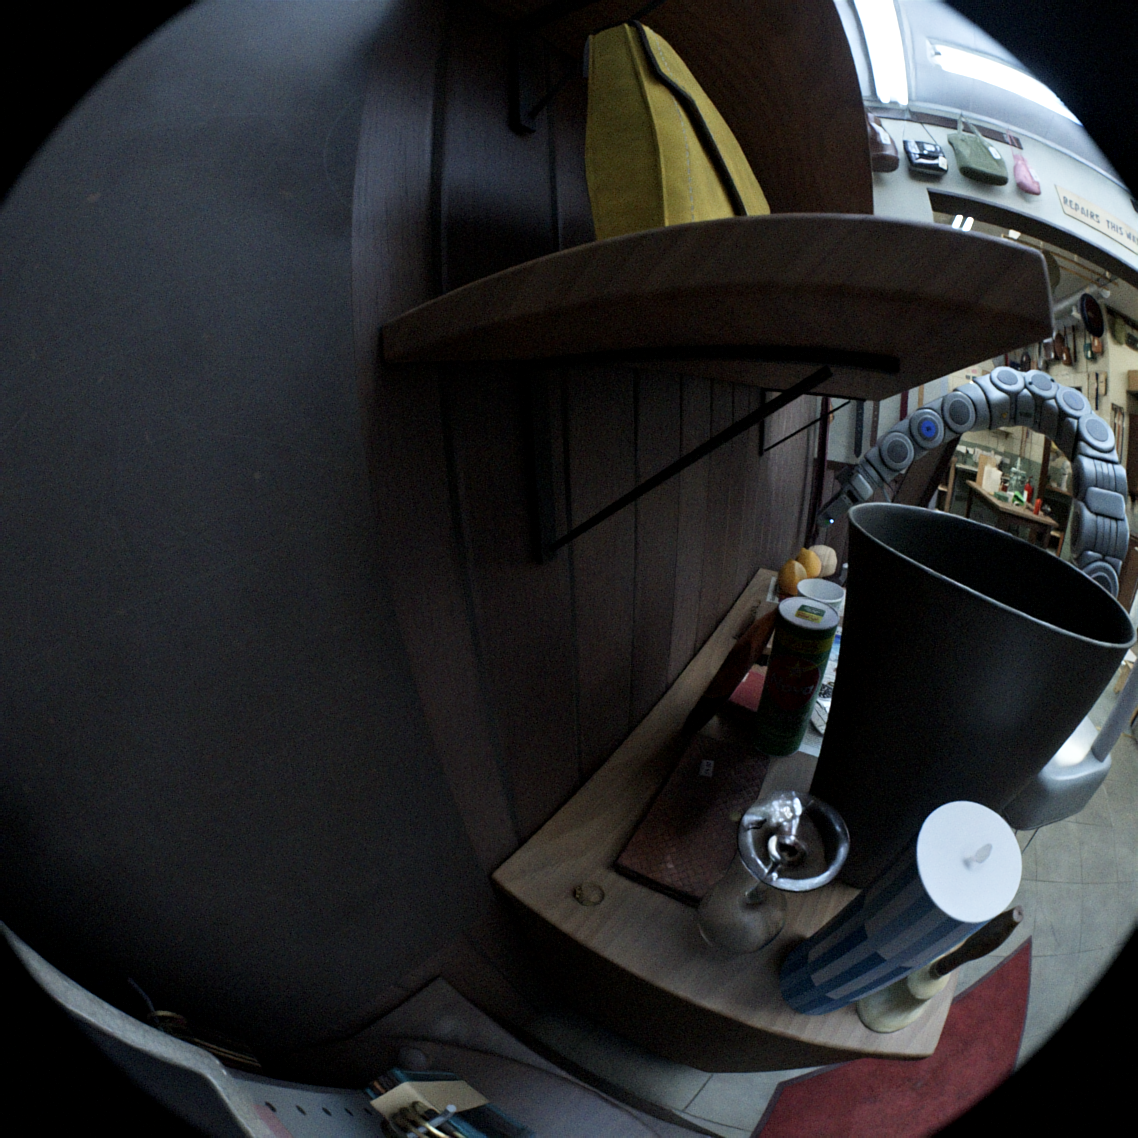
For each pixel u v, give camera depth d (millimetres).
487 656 263
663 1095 360
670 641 526
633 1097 275
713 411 490
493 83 137
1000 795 137
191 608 115
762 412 161
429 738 229
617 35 70
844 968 123
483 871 299
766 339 129
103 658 83
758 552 869
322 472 152
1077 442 292
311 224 110
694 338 143
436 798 241
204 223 75
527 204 196
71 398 58
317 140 90
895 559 200
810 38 78
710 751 412
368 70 82
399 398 176
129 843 80
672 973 210
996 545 234
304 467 145
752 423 167
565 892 292
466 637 244
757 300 75
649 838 320
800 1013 147
